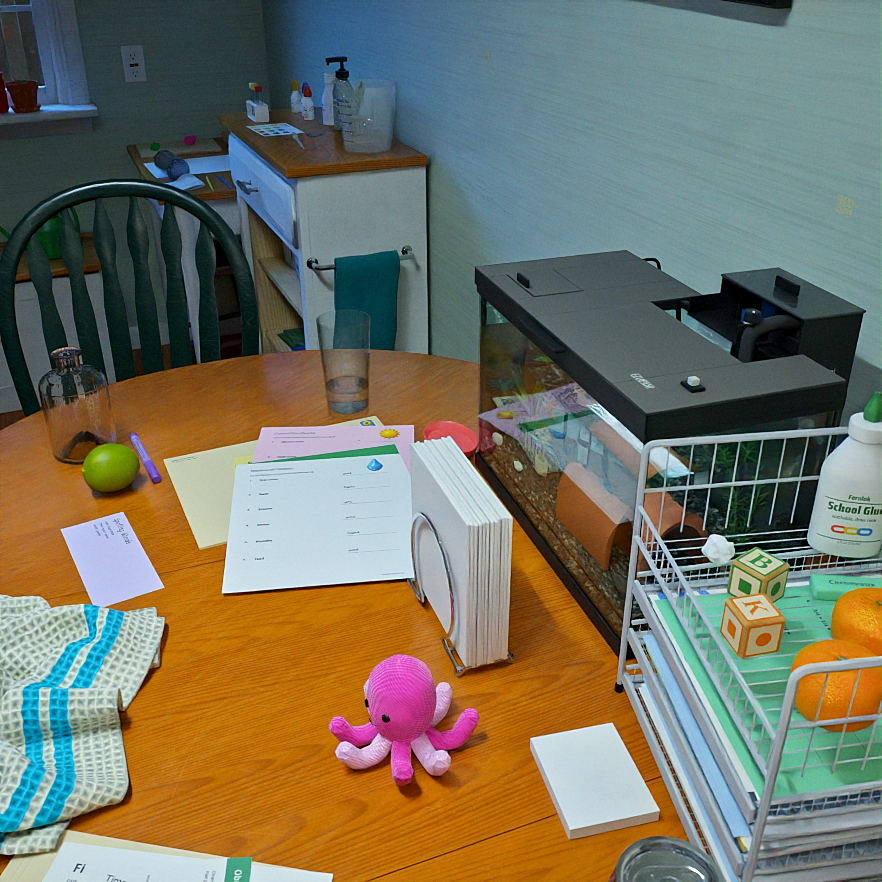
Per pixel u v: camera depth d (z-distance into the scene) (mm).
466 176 1938
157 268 3492
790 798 604
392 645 955
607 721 861
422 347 2289
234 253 1754
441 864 730
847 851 698
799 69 1050
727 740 671
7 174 3161
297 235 2076
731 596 815
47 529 1141
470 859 734
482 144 1840
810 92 1042
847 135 1006
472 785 798
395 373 1533
